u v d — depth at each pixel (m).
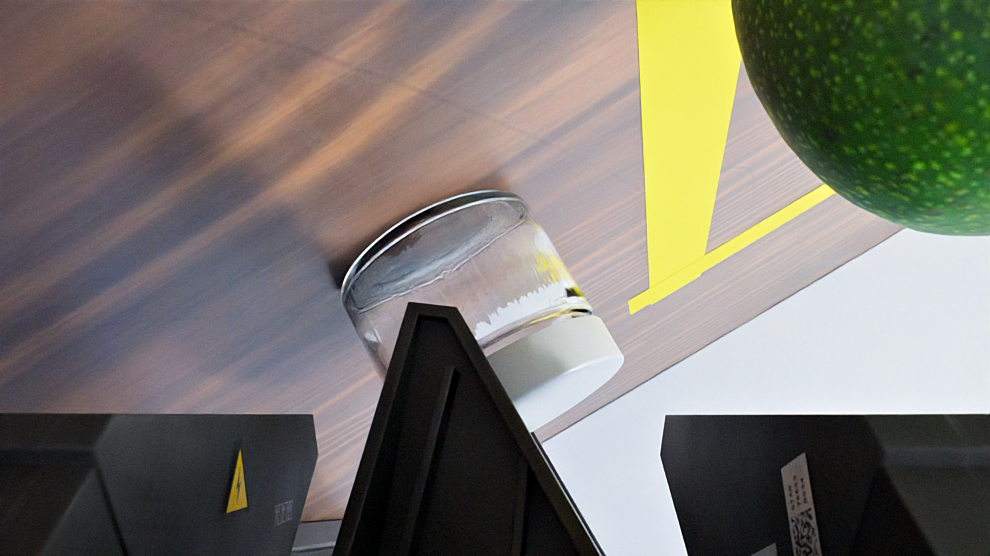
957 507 0.069
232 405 0.238
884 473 0.074
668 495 0.647
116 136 0.118
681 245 0.341
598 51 0.168
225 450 0.110
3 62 0.098
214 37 0.112
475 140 0.174
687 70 0.197
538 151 0.194
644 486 0.652
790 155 0.307
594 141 0.206
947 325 0.640
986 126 0.084
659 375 0.673
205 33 0.110
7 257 0.129
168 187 0.135
